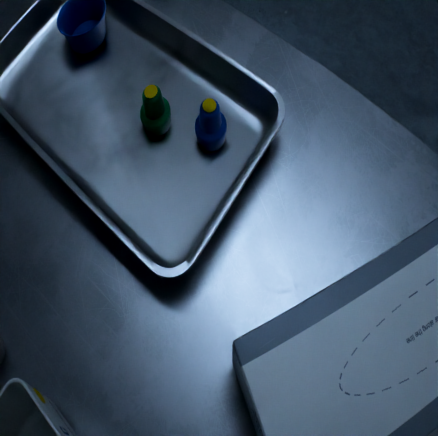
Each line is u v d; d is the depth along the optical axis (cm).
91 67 40.4
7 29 44.1
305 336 25.0
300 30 162.2
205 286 32.6
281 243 33.7
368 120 37.6
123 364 30.7
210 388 29.9
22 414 27.7
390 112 147.2
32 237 34.5
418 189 35.0
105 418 29.3
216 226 31.1
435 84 152.0
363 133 37.1
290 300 32.0
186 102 38.3
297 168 36.0
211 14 42.9
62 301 32.5
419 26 163.4
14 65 41.3
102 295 32.6
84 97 39.1
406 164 35.9
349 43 159.5
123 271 33.2
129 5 40.8
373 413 23.2
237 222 34.4
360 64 155.5
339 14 165.5
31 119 38.5
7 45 40.1
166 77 39.5
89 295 32.6
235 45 41.2
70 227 34.8
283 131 37.4
